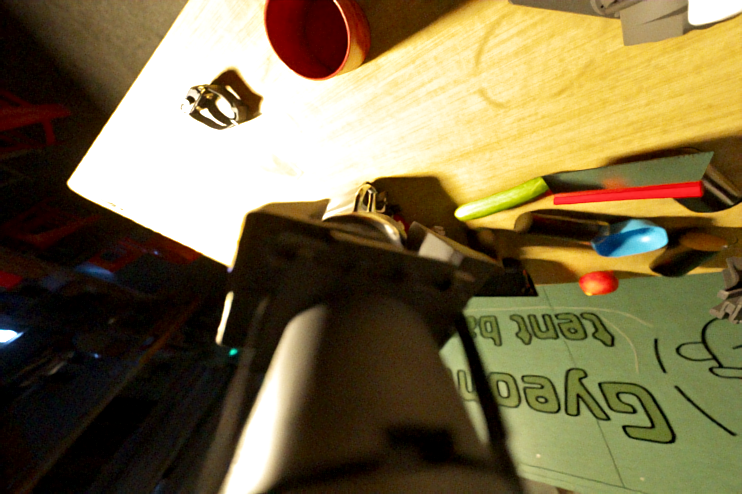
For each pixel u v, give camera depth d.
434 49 0.276
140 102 0.387
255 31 0.286
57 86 1.085
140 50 0.908
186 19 0.286
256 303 0.110
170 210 0.645
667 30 0.152
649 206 0.413
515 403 0.991
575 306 1.161
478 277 0.120
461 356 1.233
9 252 1.172
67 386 3.500
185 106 0.340
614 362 0.945
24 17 0.871
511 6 0.238
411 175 0.431
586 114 0.309
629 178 0.307
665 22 0.150
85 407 2.690
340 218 0.157
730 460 0.678
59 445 2.364
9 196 1.998
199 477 1.520
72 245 2.743
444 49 0.274
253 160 0.455
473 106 0.320
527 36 0.255
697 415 0.760
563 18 0.240
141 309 4.389
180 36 0.301
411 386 0.051
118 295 1.611
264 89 0.341
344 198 0.436
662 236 0.426
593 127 0.321
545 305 1.229
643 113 0.299
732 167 0.338
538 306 1.242
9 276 1.268
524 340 1.153
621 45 0.251
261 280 0.097
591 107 0.302
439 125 0.348
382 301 0.084
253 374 2.027
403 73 0.300
